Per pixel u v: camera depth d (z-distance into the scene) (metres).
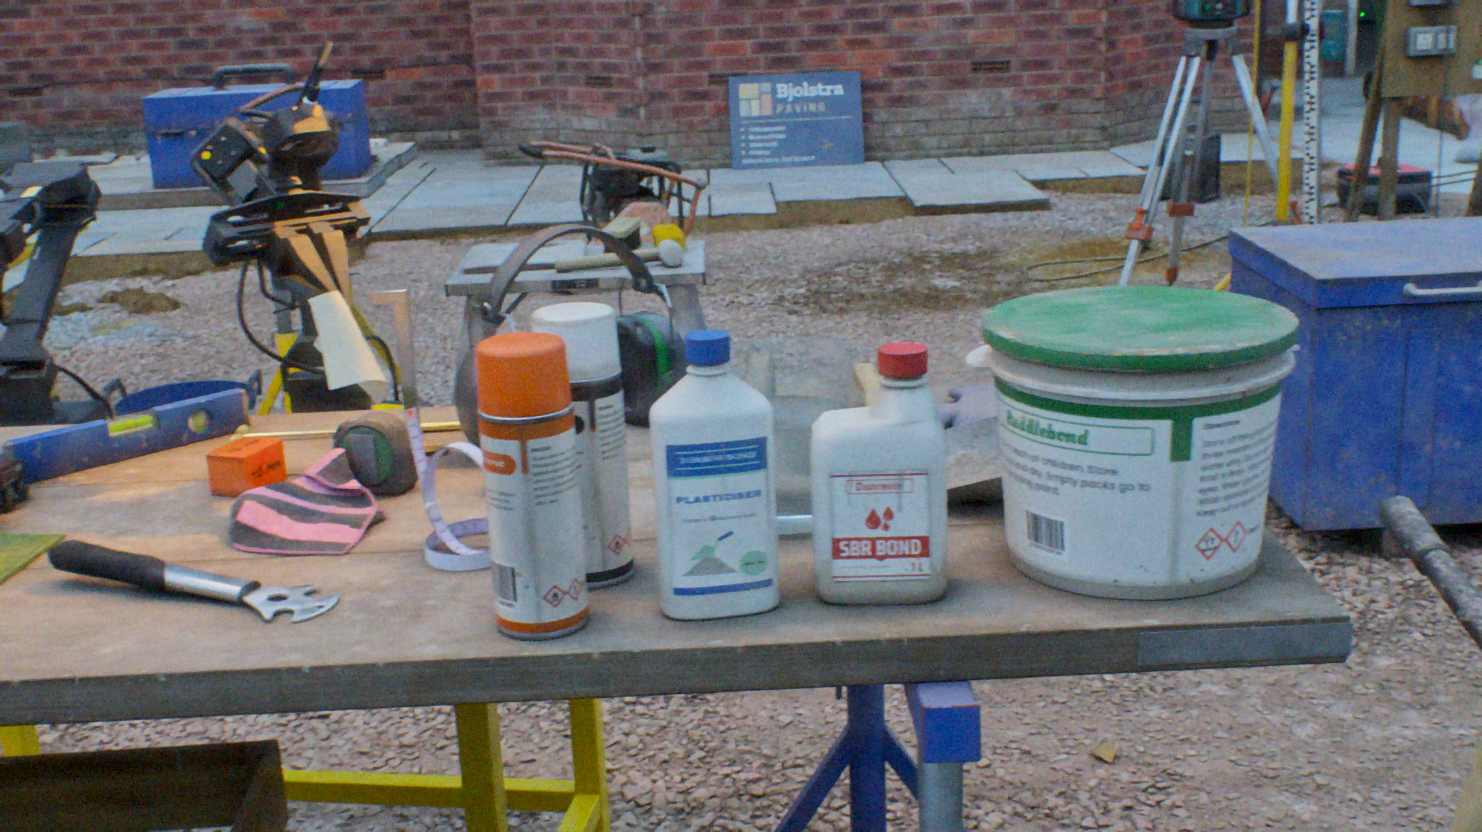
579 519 1.235
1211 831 2.478
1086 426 1.220
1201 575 1.251
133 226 8.002
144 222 8.105
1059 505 1.256
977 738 1.189
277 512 1.466
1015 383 1.247
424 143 10.349
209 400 1.769
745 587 1.251
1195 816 2.523
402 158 4.079
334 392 2.021
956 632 1.216
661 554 1.250
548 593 1.224
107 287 6.858
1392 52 5.703
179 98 3.604
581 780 2.365
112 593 1.363
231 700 1.220
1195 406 1.201
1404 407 3.350
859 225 7.456
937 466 1.235
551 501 1.208
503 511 1.210
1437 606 3.216
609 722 2.908
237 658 1.227
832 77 8.881
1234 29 5.255
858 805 1.967
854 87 8.885
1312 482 3.394
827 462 1.237
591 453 1.294
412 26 10.149
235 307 6.392
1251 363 1.207
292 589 1.336
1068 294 1.378
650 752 2.787
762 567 1.251
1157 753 2.704
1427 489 3.397
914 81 8.907
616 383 1.297
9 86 10.217
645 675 1.219
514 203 8.162
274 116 1.459
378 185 3.757
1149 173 5.334
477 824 1.898
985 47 8.862
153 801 1.816
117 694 1.217
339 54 10.188
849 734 1.948
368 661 1.215
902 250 6.884
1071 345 1.214
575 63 9.175
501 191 8.569
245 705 1.221
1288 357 1.263
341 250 1.505
